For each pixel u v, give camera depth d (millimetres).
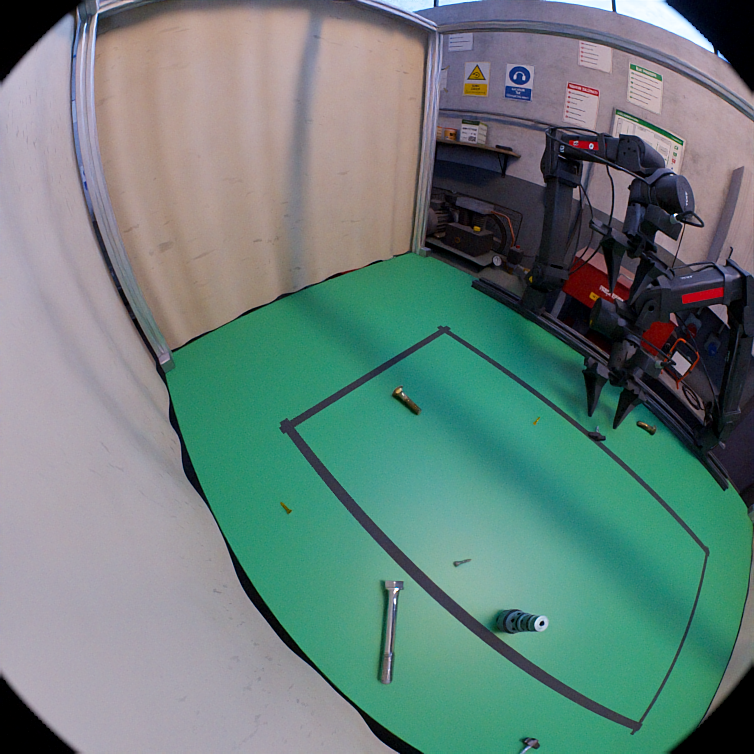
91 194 202
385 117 494
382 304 636
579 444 384
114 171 225
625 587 206
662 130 401
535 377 490
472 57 878
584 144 282
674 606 141
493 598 241
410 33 312
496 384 474
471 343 550
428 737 115
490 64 849
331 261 706
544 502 322
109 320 260
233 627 152
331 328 569
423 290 691
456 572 268
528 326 608
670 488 295
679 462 328
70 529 66
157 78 155
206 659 88
